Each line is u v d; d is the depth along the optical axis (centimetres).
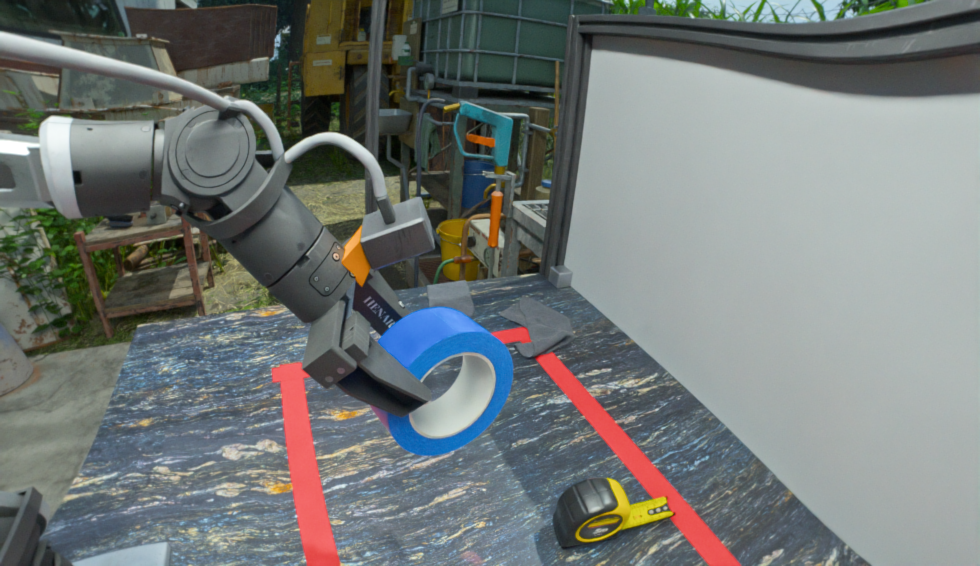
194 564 37.3
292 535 44.2
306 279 27.6
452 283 99.7
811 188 45.7
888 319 37.8
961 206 31.4
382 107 458.7
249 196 24.5
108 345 180.2
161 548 36.8
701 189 64.8
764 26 42.2
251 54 341.9
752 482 53.7
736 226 59.5
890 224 36.5
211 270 238.4
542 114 221.4
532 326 86.7
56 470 115.5
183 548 38.6
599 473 56.7
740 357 61.5
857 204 39.7
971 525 33.4
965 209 31.2
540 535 47.9
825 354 46.5
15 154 16.1
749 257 58.1
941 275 33.0
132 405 56.4
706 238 65.6
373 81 70.5
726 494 52.3
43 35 282.4
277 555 41.3
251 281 253.2
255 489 48.9
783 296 52.9
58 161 16.8
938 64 31.6
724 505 50.6
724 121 57.3
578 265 100.2
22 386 147.0
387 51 433.2
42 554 26.0
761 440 57.5
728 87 54.7
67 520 38.6
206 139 22.0
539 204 145.3
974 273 31.2
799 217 48.5
